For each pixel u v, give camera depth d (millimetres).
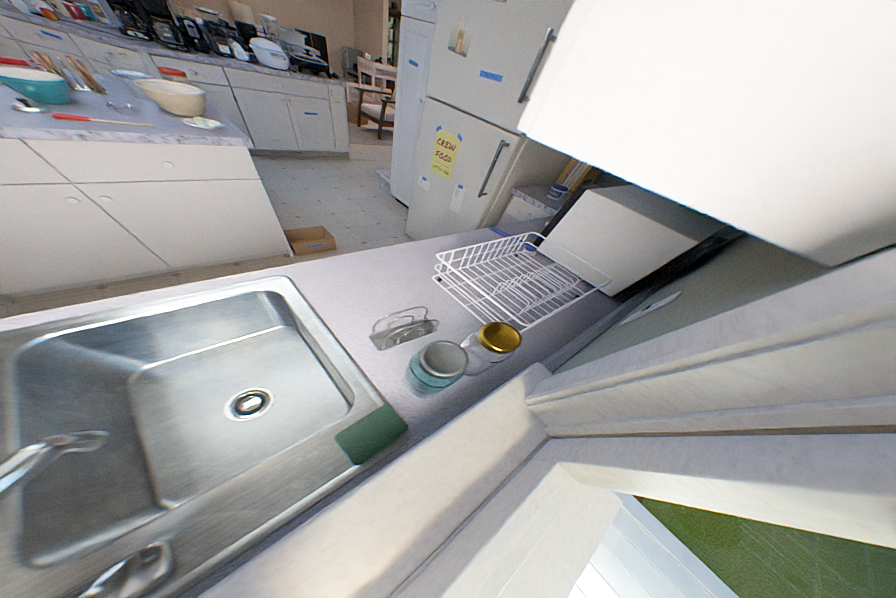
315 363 643
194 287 523
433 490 241
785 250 302
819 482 100
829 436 115
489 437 287
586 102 222
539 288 792
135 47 1814
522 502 210
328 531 207
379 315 579
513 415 311
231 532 300
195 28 2032
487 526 206
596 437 253
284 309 620
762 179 175
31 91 875
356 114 4379
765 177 174
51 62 965
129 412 486
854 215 157
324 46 5645
